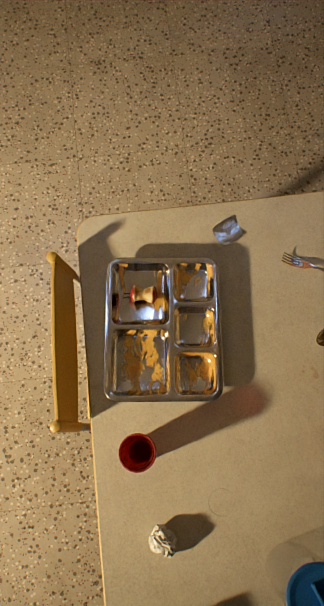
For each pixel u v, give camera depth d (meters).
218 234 1.264
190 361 1.186
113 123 2.005
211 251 1.254
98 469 1.128
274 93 2.042
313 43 2.101
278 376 1.180
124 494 1.115
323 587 0.876
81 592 1.600
